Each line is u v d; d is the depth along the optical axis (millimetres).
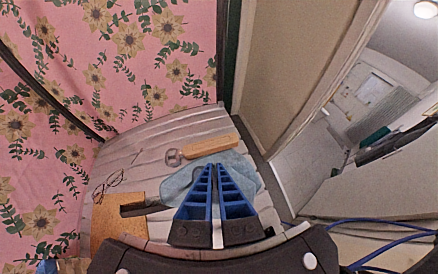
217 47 148
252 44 588
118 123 190
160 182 154
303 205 714
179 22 81
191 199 50
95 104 99
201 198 52
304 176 930
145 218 102
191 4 56
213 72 219
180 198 118
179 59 154
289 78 446
